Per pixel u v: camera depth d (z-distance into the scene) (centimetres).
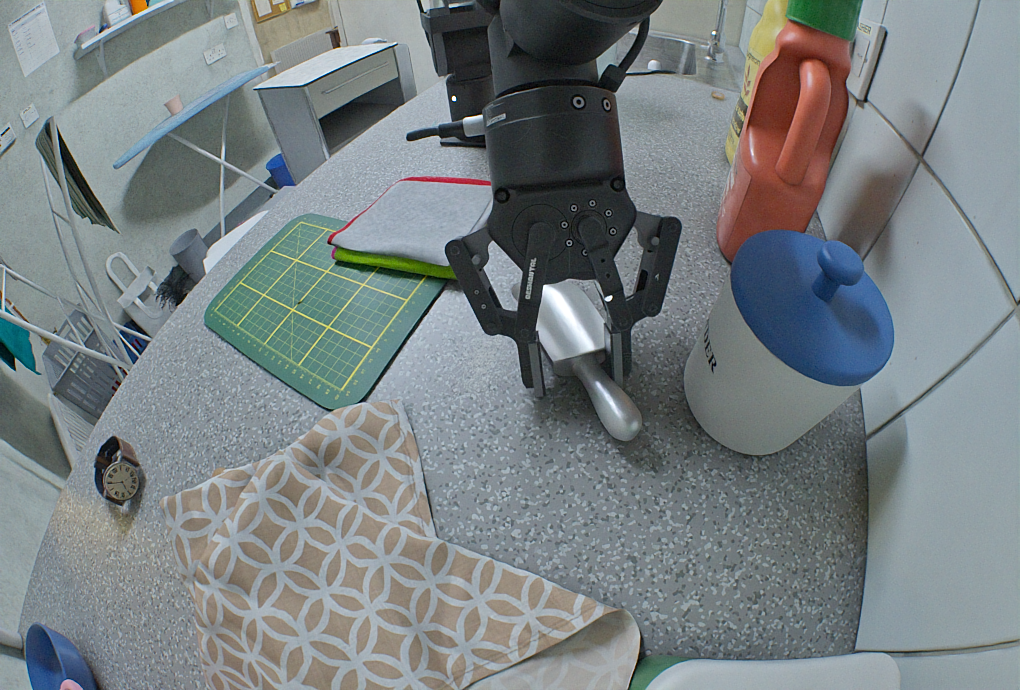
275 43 287.9
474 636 15.3
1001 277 10.3
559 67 16.6
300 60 320.0
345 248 32.8
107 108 93.3
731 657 13.5
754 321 15.7
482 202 36.9
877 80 23.3
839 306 15.6
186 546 12.7
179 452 21.3
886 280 22.2
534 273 20.7
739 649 13.8
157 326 142.0
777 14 27.8
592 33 12.4
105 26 64.5
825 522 17.7
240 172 170.2
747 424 19.0
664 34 102.5
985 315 11.2
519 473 21.7
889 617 10.6
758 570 16.6
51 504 27.8
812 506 18.5
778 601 15.2
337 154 49.8
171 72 120.5
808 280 16.8
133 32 88.2
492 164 19.2
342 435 21.5
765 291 16.4
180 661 11.0
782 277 17.0
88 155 92.0
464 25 36.3
